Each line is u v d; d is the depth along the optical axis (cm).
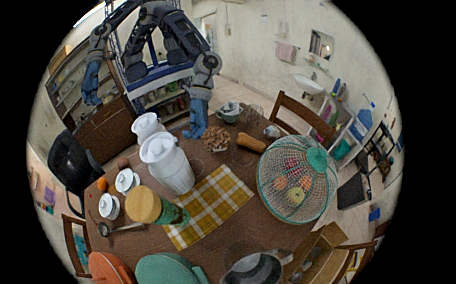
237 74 247.9
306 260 31.4
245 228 32.1
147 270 15.9
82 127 81.8
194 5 154.7
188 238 30.9
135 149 157.0
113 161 146.2
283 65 139.9
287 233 28.7
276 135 47.8
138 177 42.6
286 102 56.9
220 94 231.5
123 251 24.8
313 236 33.1
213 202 38.0
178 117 192.3
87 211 31.9
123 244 26.8
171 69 52.9
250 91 236.9
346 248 17.2
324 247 30.8
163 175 28.5
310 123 49.6
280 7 55.1
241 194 39.0
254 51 166.9
